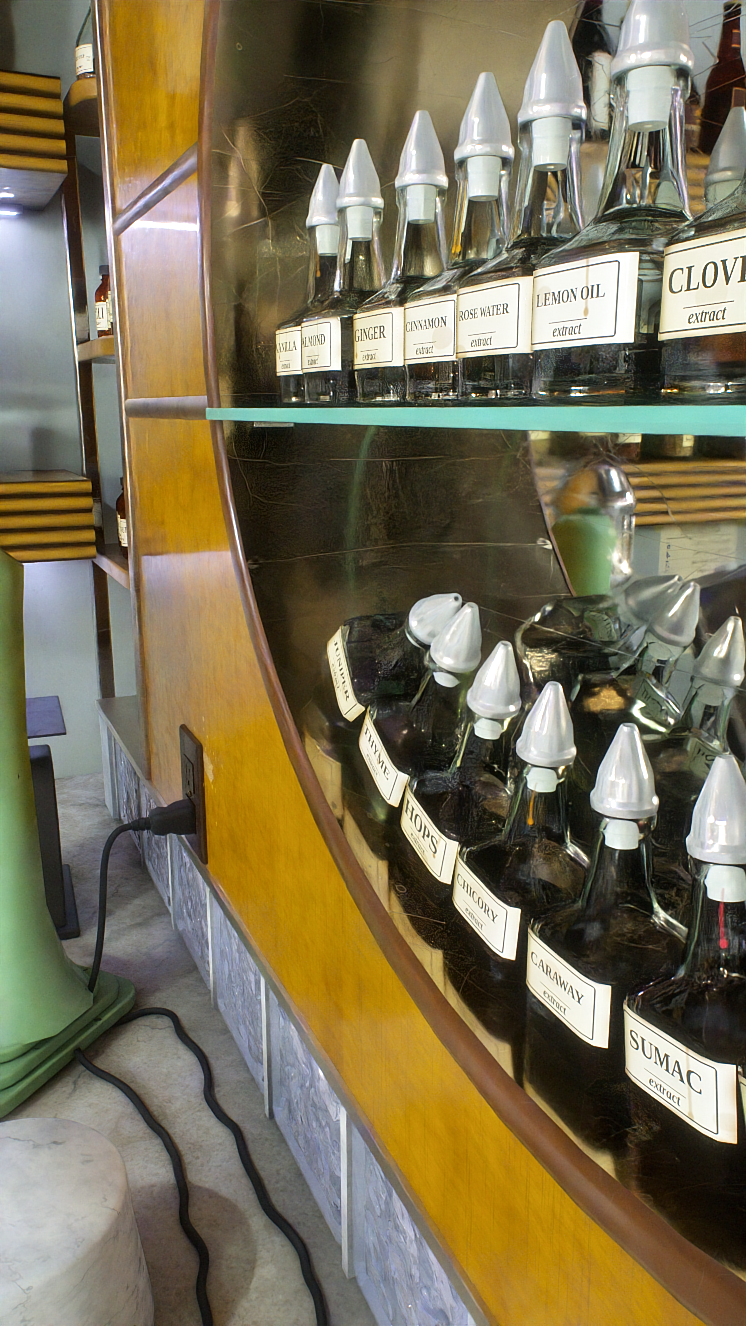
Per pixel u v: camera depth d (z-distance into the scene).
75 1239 0.571
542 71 0.399
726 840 0.358
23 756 0.847
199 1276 0.673
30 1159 0.631
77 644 1.560
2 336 1.424
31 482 1.249
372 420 0.459
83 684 1.577
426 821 0.531
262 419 0.603
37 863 0.872
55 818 1.081
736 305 0.296
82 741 1.597
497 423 0.361
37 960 0.872
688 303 0.315
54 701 1.176
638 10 0.342
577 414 0.317
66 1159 0.630
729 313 0.299
